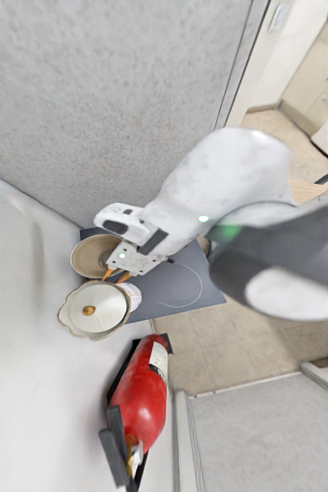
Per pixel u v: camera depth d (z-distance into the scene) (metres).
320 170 1.817
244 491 0.584
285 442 0.711
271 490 0.572
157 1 0.152
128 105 0.234
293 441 0.708
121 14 0.155
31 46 0.163
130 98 0.226
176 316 1.286
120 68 0.193
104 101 0.223
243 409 0.915
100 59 0.182
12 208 0.320
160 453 0.592
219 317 1.269
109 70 0.193
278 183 0.136
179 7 0.158
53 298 0.343
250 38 0.191
